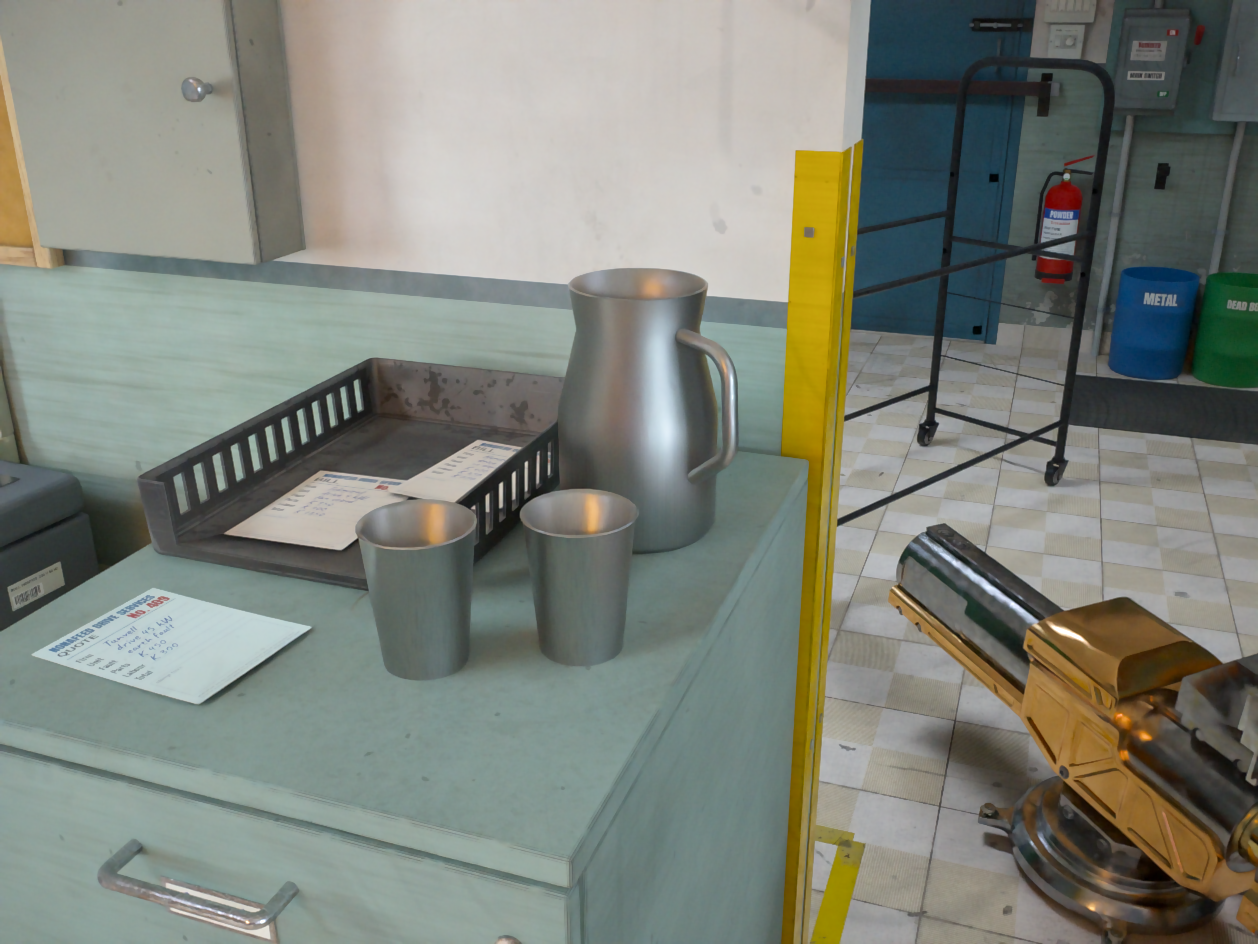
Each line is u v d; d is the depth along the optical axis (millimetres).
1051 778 2218
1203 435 4133
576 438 905
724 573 890
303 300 1253
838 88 995
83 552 1379
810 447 1116
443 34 1096
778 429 1122
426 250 1182
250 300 1277
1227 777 1789
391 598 727
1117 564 3215
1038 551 3291
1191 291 4620
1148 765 1888
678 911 831
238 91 1097
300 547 925
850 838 2175
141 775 686
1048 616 2146
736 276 1083
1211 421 4267
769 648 1036
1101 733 1959
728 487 1045
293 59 1157
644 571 894
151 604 846
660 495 902
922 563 2391
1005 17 4756
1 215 1333
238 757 677
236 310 1288
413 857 635
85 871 737
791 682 1170
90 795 709
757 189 1048
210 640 797
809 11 981
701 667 807
